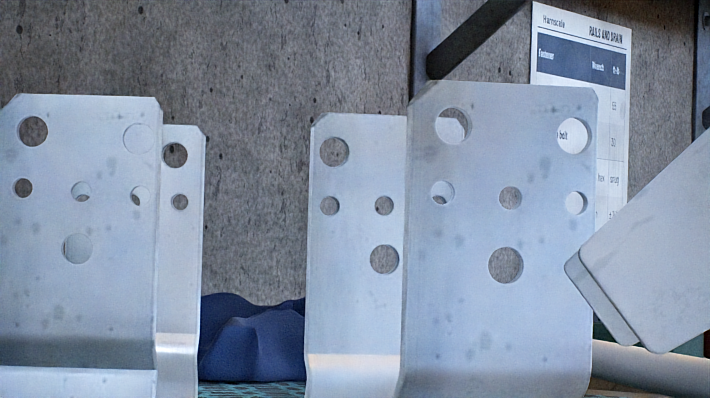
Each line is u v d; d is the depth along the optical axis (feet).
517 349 1.785
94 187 2.111
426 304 1.765
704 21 6.358
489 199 1.781
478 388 1.786
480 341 1.777
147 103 2.112
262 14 4.088
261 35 4.086
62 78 3.514
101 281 2.108
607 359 2.869
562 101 1.799
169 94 3.802
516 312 1.785
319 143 2.234
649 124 6.003
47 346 2.113
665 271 0.889
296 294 4.221
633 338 1.133
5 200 2.113
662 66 6.091
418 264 1.764
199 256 2.587
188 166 2.589
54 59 3.494
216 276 3.953
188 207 2.588
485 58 5.007
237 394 2.997
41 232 2.111
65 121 2.114
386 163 2.252
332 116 2.238
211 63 3.926
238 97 4.013
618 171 5.780
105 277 2.108
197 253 2.587
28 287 2.110
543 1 5.312
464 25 4.637
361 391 2.222
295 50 4.204
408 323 1.762
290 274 4.199
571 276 1.139
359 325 2.241
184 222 2.588
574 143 5.496
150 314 2.106
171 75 3.807
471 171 1.777
